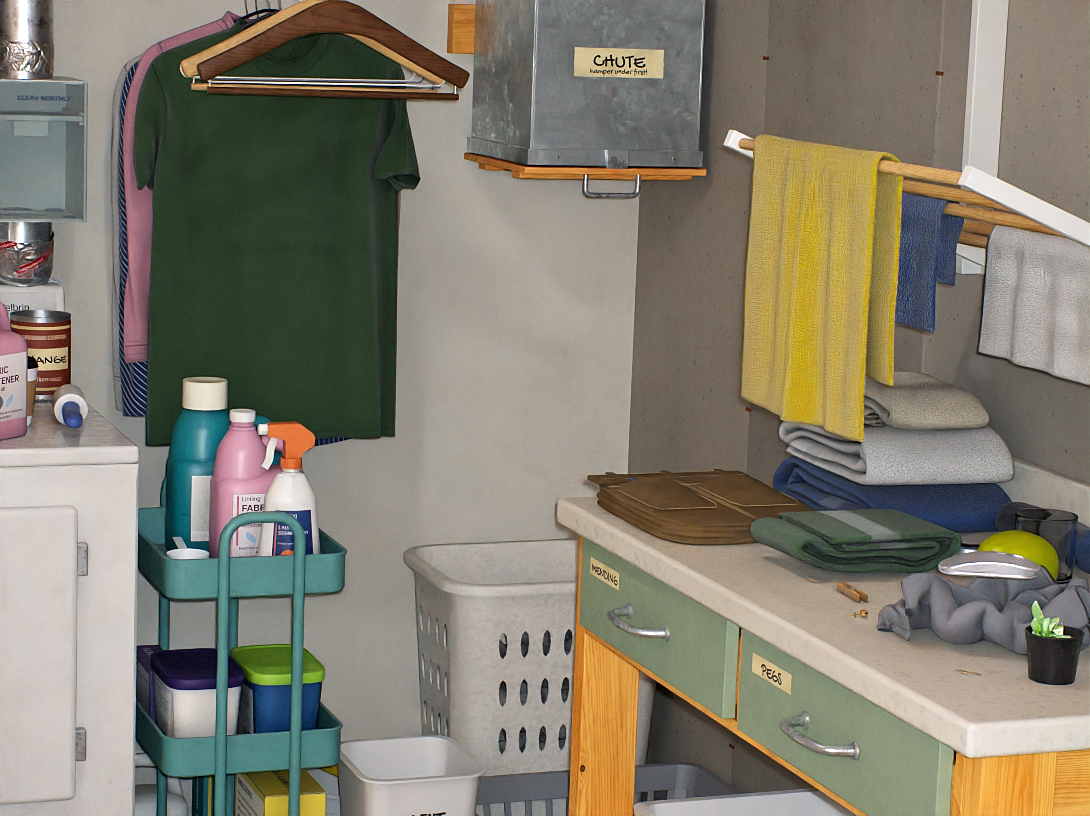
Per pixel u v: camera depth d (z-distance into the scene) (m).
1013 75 3.693
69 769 3.960
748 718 3.177
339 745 4.160
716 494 3.635
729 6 4.592
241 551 4.188
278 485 4.101
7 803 3.938
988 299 3.361
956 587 3.007
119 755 4.022
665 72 4.589
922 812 2.768
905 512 3.558
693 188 4.757
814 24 4.280
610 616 3.481
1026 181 3.665
